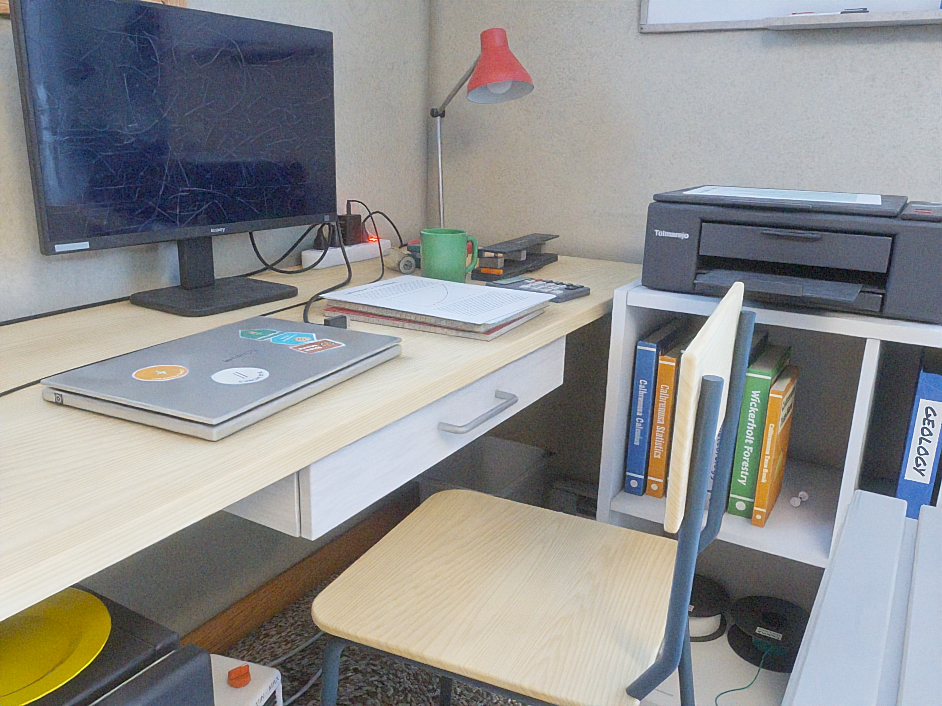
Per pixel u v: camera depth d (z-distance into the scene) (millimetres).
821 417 1470
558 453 1891
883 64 1371
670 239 1189
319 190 1358
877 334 1050
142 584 1356
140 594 1356
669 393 1283
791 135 1471
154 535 561
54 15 940
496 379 1030
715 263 1241
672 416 1308
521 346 1040
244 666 1133
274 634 1604
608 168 1667
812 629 390
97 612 808
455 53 1791
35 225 1091
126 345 965
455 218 1890
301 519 750
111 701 709
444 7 1779
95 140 1009
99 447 663
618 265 1634
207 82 1133
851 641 379
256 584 1611
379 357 900
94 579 1270
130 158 1054
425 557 1048
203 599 1488
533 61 1699
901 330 1034
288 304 1206
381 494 838
